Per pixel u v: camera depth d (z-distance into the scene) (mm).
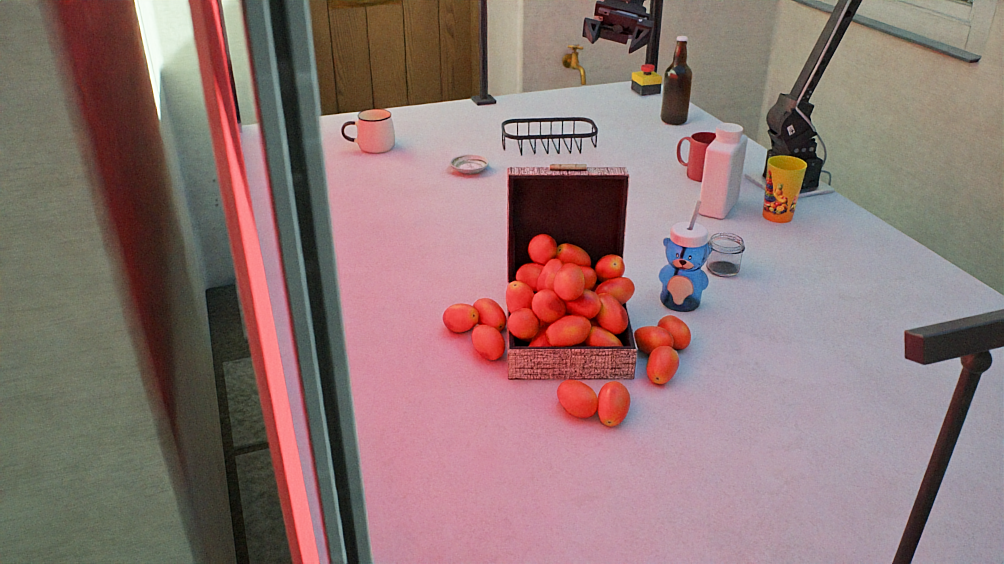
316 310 479
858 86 3060
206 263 3066
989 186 2599
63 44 918
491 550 1025
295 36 395
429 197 1896
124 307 1088
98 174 1001
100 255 1042
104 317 1084
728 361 1361
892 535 1043
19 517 1184
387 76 3427
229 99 505
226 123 493
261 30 388
